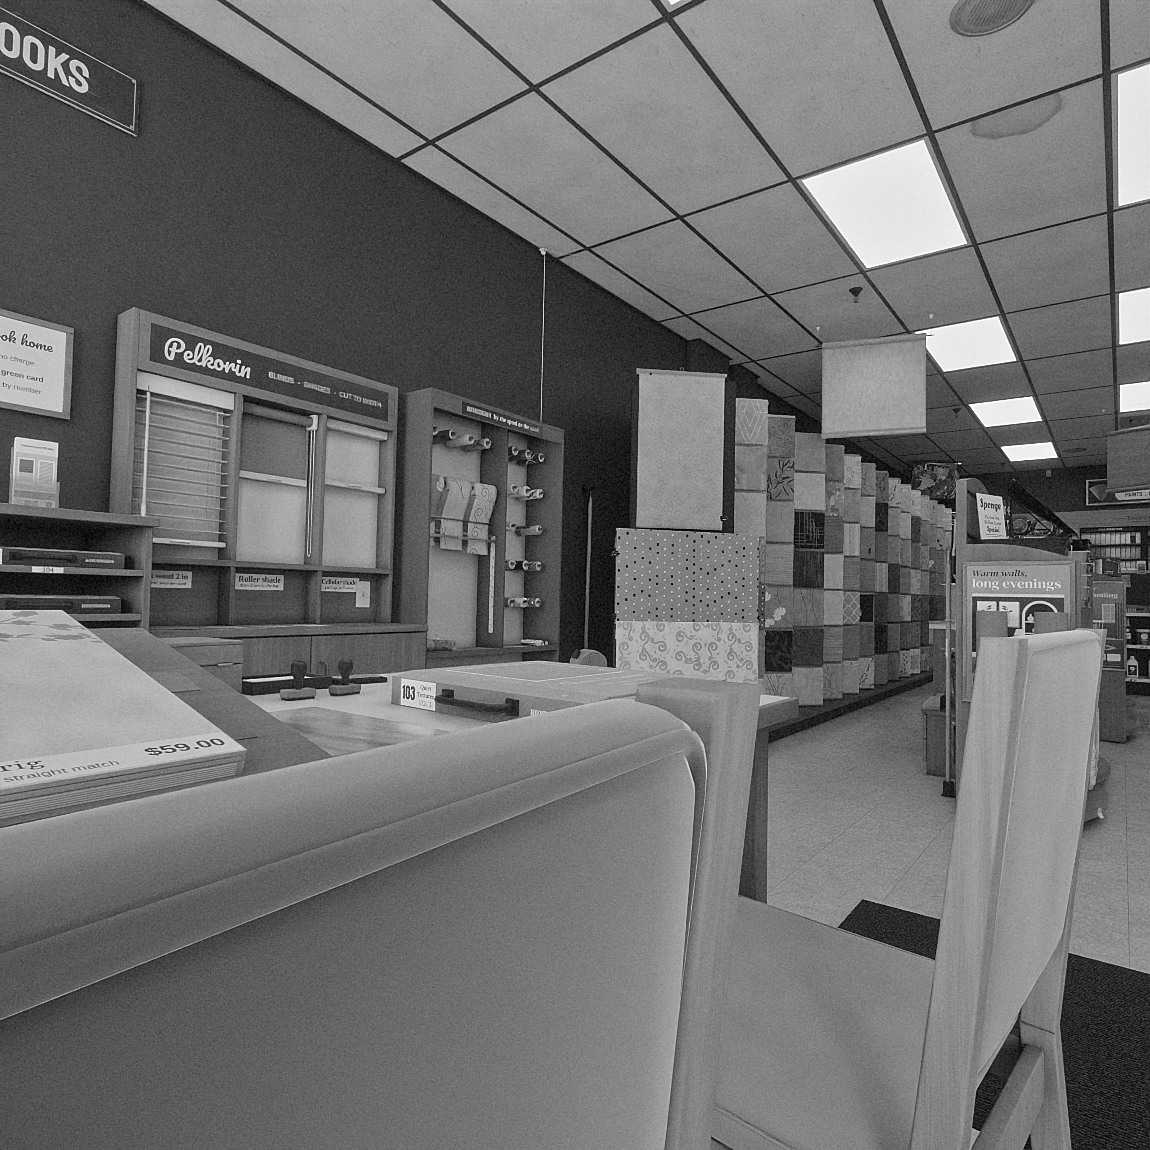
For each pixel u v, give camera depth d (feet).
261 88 9.580
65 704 1.823
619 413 16.383
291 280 9.905
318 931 0.261
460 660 12.313
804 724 17.506
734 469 14.644
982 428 27.555
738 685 0.650
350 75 9.494
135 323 7.938
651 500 14.267
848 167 11.270
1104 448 30.593
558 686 3.282
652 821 0.469
